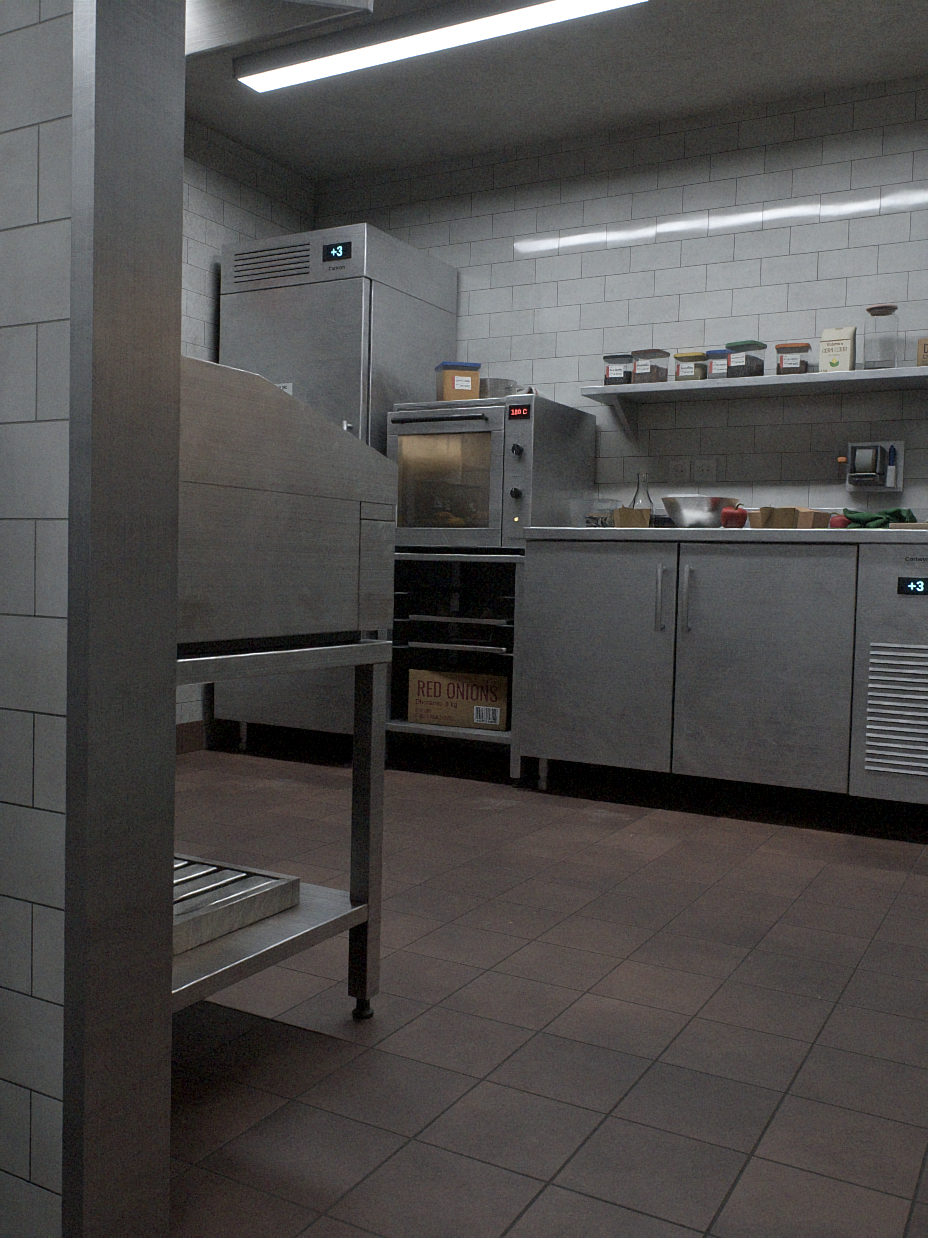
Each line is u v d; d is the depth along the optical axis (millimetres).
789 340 3933
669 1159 1433
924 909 2542
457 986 2004
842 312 3842
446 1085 1621
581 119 4138
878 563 3180
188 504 1411
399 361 4198
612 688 3584
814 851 3050
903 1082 1668
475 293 4541
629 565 3544
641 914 2451
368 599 1780
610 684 3587
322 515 1662
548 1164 1413
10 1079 1178
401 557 4014
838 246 3843
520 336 4447
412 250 4244
